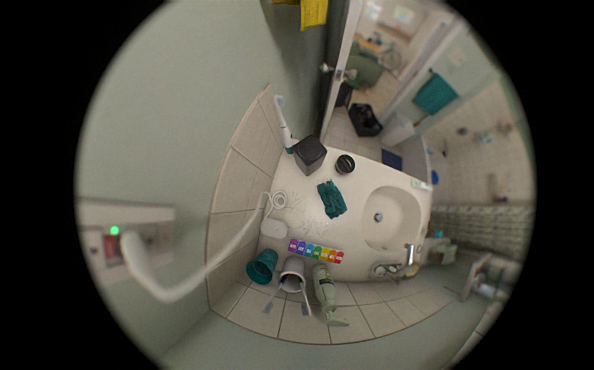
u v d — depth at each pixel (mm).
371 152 1258
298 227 322
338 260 281
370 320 121
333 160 355
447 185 774
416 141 978
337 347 69
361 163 353
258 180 251
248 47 68
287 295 201
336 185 342
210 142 97
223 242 147
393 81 1647
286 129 211
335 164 341
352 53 917
